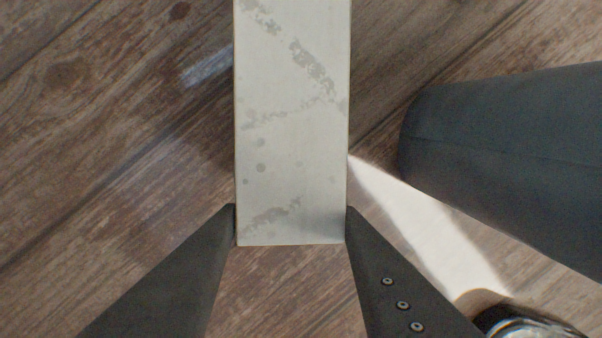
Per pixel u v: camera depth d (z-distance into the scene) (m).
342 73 0.161
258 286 0.326
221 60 0.299
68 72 0.288
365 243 0.141
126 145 0.299
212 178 0.310
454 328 0.098
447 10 0.314
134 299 0.105
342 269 0.332
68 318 0.311
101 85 0.291
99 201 0.302
